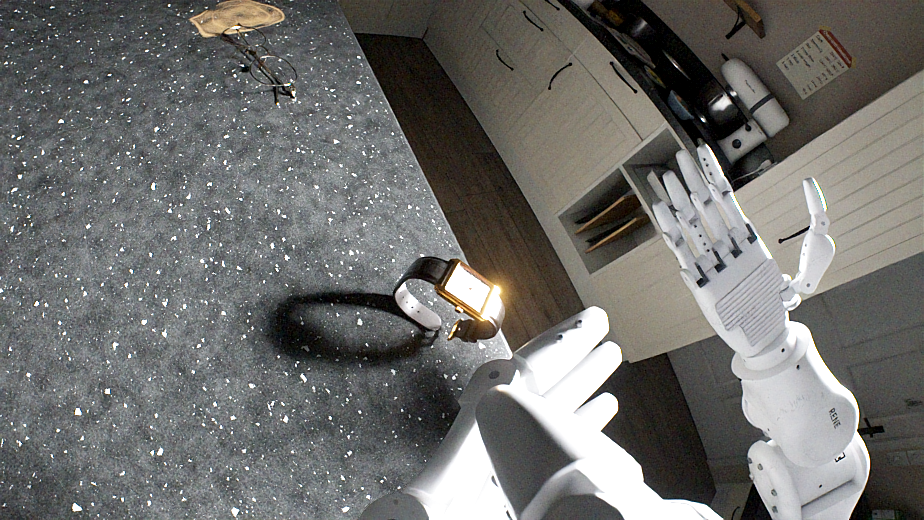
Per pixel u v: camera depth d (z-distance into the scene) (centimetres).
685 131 97.9
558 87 136.2
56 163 14.5
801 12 81.4
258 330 19.1
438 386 23.4
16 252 11.6
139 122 19.2
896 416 80.3
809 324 112.7
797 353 18.5
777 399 18.8
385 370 22.2
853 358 95.8
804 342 18.7
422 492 5.8
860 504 79.6
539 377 8.3
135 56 20.7
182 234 18.6
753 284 20.9
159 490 12.0
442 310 26.2
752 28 97.9
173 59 22.7
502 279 149.5
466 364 25.2
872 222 56.8
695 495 150.8
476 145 181.0
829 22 74.8
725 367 154.5
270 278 20.9
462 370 24.8
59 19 17.2
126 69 19.8
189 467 13.5
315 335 20.9
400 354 23.2
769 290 20.4
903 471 75.8
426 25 200.8
